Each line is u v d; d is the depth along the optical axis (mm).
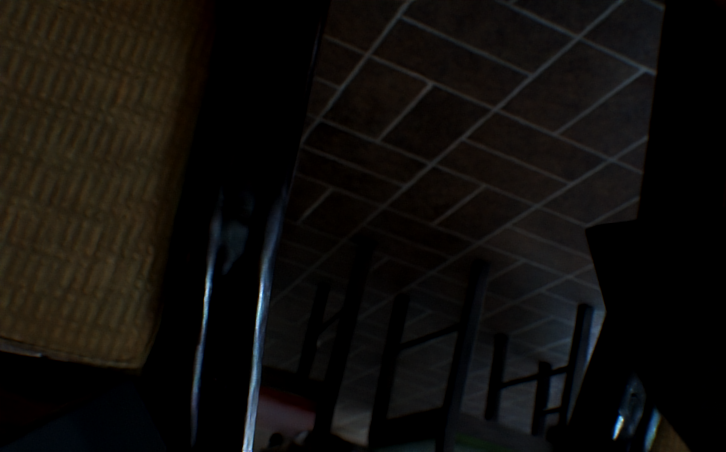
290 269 2625
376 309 2787
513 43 1480
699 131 617
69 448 79
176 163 403
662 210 600
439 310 2682
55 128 382
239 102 399
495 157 1819
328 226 2293
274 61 413
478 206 2027
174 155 403
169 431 393
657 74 673
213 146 399
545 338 2715
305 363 2572
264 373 2155
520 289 2411
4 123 374
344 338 2231
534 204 1965
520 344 2810
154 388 402
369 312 2825
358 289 2278
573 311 2476
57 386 387
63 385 389
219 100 403
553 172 1826
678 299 65
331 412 2170
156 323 397
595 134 1672
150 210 396
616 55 1454
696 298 62
